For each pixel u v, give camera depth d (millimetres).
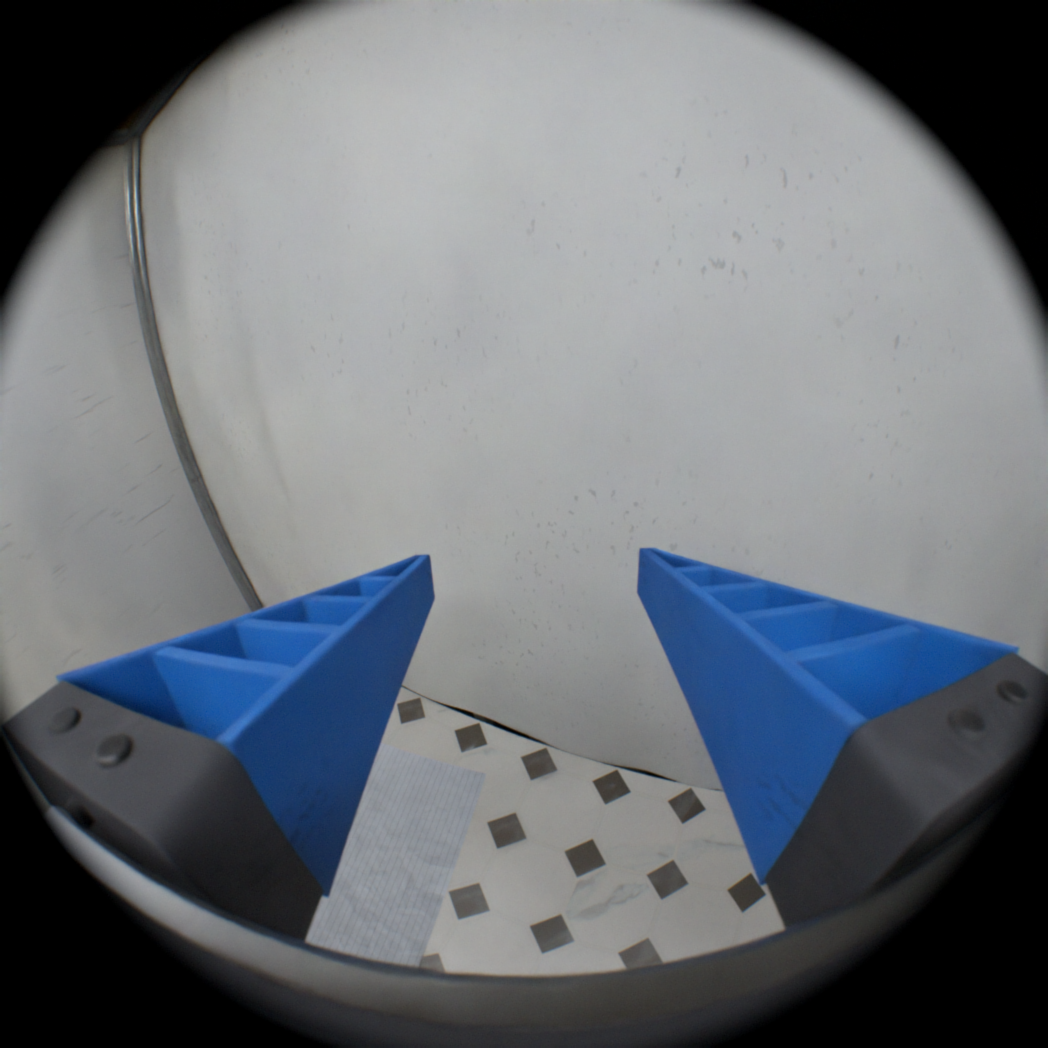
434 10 123
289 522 489
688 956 245
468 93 162
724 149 136
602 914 306
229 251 292
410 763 482
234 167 235
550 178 182
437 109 173
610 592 319
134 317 381
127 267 338
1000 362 113
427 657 504
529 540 331
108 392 377
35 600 297
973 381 129
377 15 128
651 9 94
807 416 195
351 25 134
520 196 195
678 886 322
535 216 199
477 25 128
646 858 359
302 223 249
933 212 97
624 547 292
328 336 298
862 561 214
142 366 421
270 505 492
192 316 364
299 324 308
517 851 381
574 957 264
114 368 376
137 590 474
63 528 342
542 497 303
